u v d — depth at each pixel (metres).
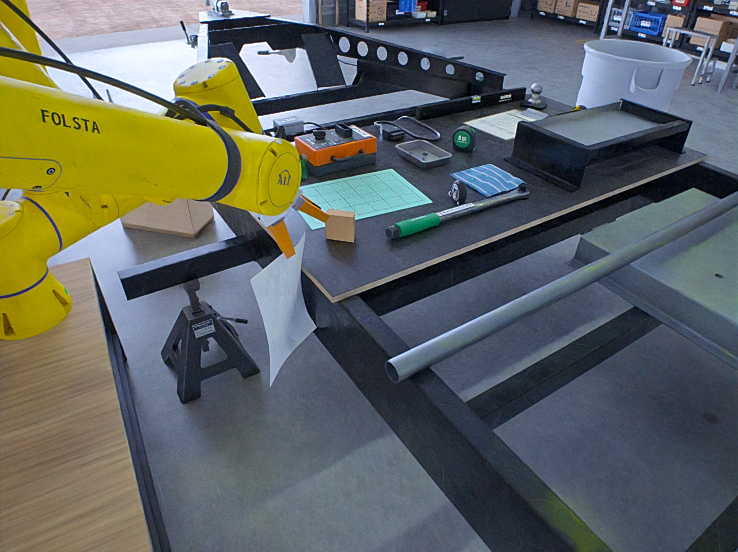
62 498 0.848
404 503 1.292
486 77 2.423
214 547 1.188
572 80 4.685
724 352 1.128
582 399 1.580
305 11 6.411
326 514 1.264
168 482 1.322
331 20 6.701
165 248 2.232
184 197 0.555
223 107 0.694
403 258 1.172
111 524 0.815
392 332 0.991
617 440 1.455
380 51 5.444
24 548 0.774
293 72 4.670
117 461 0.911
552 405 1.559
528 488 0.722
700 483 1.339
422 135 1.824
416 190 1.455
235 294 1.977
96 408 1.008
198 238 2.303
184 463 1.370
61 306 1.218
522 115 2.024
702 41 5.673
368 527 1.238
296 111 3.761
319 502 1.290
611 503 1.294
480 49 5.656
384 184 1.482
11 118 0.342
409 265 1.149
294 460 1.388
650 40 6.545
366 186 1.469
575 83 4.602
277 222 0.918
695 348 1.773
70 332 1.186
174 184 0.511
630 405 1.561
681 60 2.594
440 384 0.883
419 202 1.396
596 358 1.167
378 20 6.319
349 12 6.706
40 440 0.941
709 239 1.384
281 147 0.615
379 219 1.319
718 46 5.651
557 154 1.509
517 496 0.717
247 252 1.504
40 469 0.891
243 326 1.828
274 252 1.341
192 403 1.539
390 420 1.027
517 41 6.100
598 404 1.564
